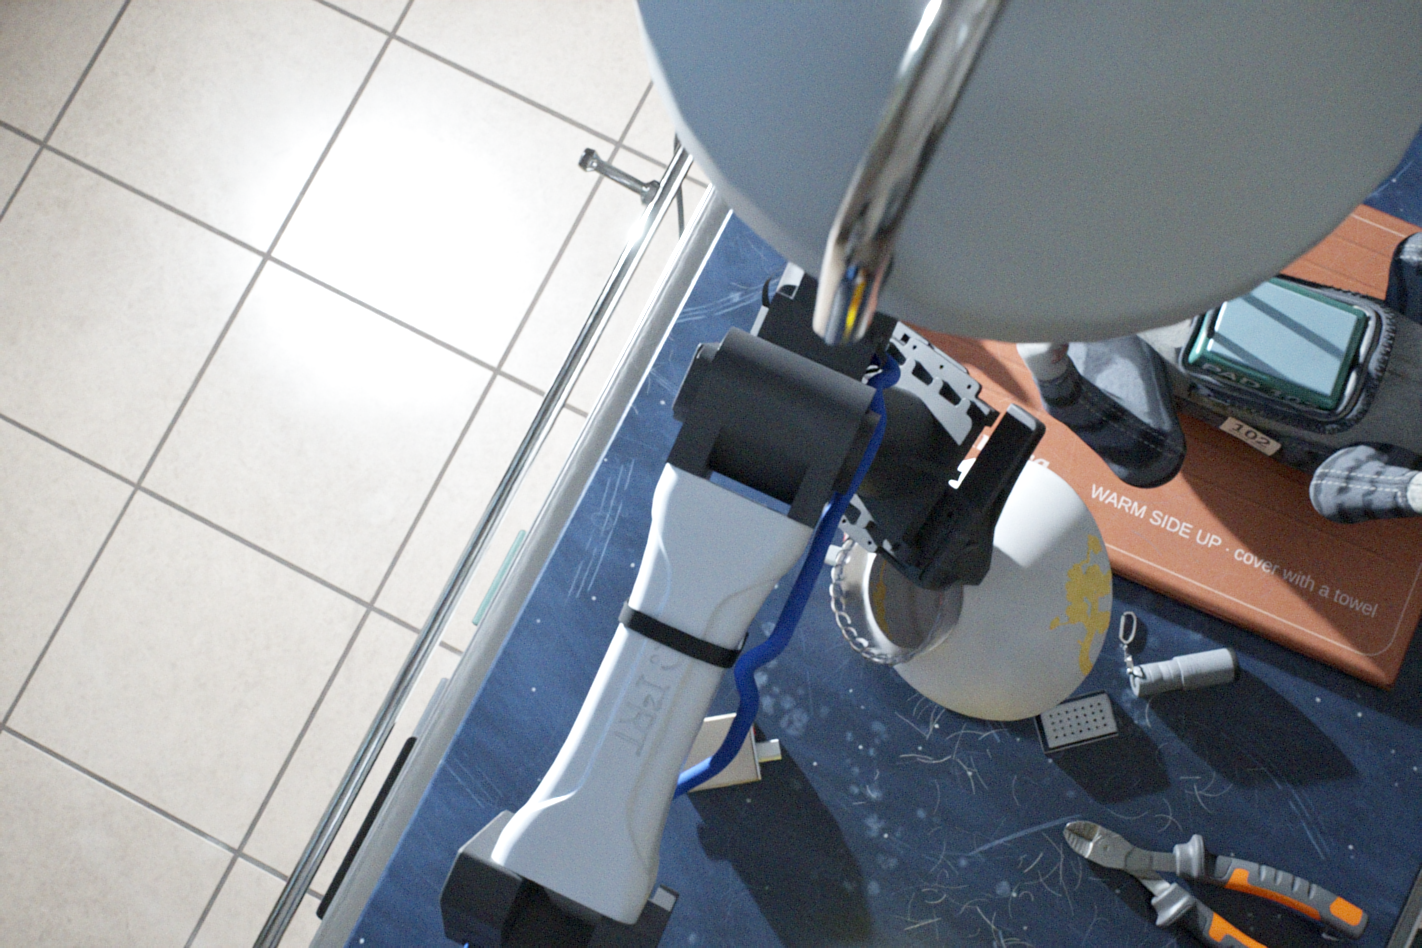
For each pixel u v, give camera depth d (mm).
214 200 2013
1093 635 955
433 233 2000
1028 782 1138
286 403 1971
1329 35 346
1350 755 1136
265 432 1966
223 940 1876
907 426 832
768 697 1151
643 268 1988
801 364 720
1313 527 1145
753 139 371
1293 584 1139
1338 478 1037
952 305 373
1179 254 364
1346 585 1138
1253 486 1150
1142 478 1044
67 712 1920
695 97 378
